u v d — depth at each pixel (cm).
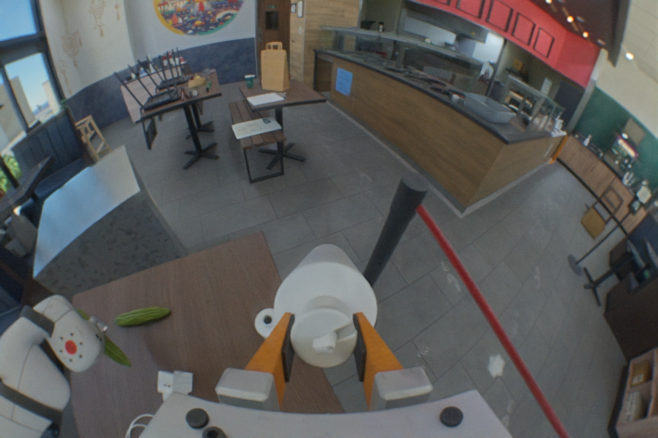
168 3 229.3
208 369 38.1
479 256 157.0
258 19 358.2
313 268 12.0
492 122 139.3
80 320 16.8
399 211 51.7
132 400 27.8
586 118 278.2
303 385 38.9
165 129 270.5
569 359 88.0
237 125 178.1
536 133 164.5
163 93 162.0
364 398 91.2
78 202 55.6
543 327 111.5
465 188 173.2
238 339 44.0
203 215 164.2
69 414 39.4
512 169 186.3
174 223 155.9
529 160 210.2
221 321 46.2
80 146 139.7
